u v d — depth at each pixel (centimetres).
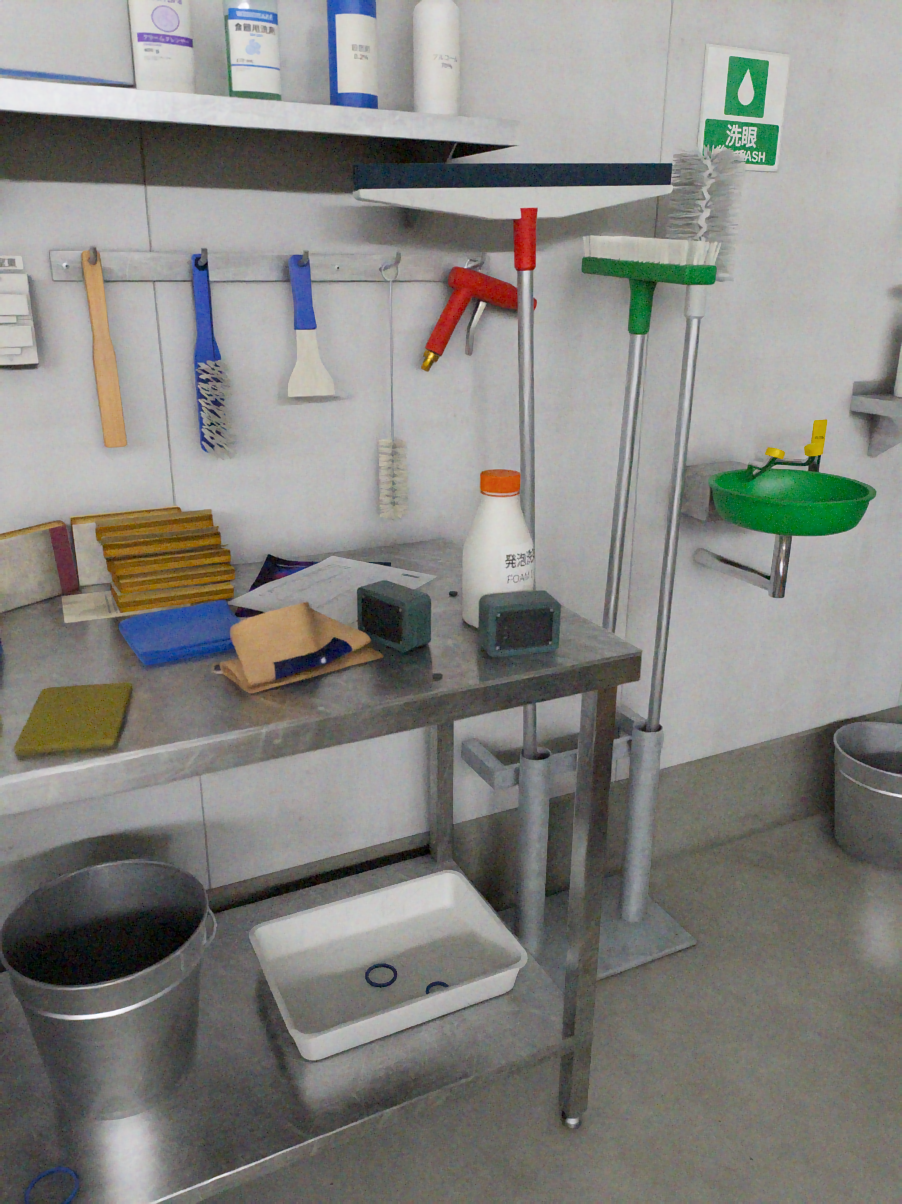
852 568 234.9
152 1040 133.0
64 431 145.7
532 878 190.3
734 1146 156.5
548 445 185.0
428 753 194.7
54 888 145.3
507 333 173.8
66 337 141.8
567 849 219.6
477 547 132.0
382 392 166.6
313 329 151.3
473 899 174.7
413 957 168.3
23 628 134.5
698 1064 172.6
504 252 168.7
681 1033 179.5
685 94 175.1
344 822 190.7
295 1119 136.5
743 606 222.1
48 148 133.6
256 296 152.2
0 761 98.7
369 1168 152.2
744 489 197.2
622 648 129.2
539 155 166.1
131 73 135.3
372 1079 143.3
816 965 197.3
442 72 139.9
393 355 165.4
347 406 164.5
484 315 170.7
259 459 160.5
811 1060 173.6
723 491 179.0
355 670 121.5
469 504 181.2
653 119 173.7
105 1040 129.1
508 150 163.3
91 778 99.7
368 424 167.2
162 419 151.5
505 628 124.8
